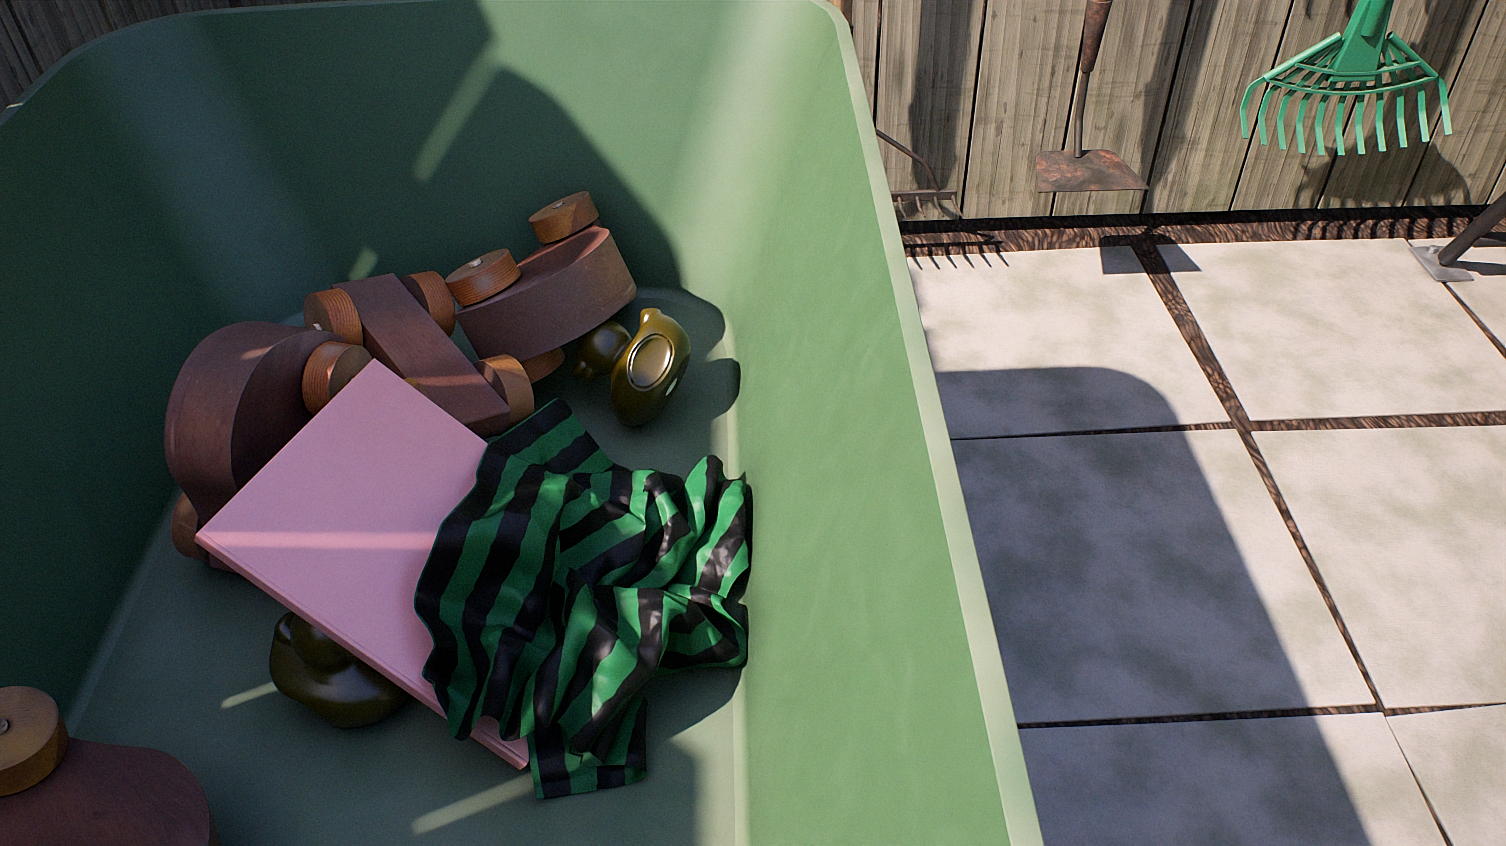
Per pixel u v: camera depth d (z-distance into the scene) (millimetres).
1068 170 1470
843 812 474
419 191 941
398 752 641
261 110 910
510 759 620
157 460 797
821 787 506
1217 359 1454
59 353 737
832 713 513
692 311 957
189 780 560
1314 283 1573
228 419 657
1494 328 1485
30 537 673
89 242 792
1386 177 1637
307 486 631
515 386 760
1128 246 1656
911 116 1550
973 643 394
